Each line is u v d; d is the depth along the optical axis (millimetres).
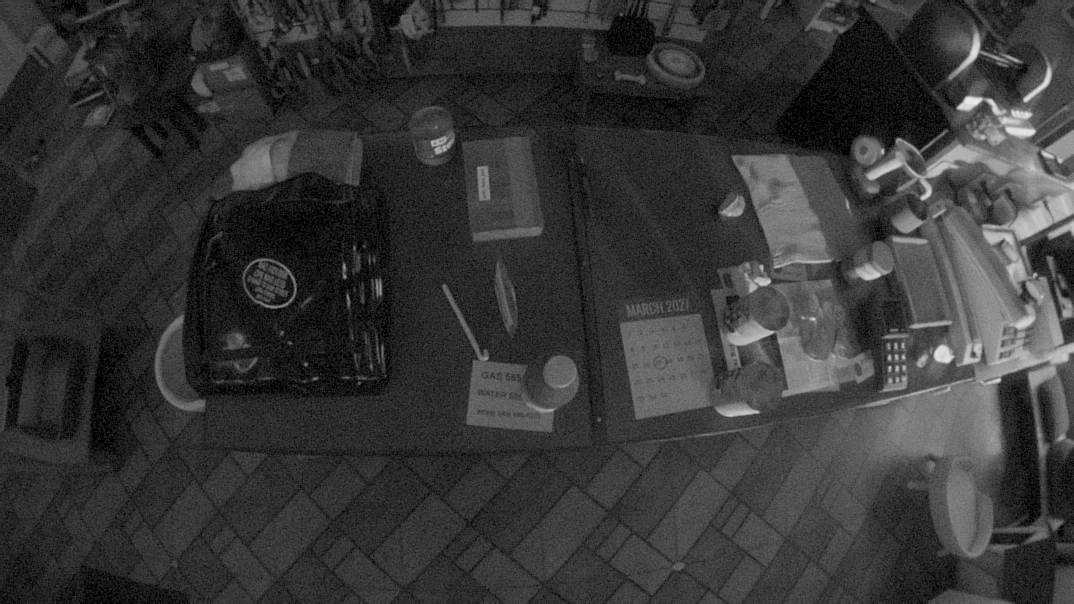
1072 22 1131
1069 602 978
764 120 2093
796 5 2550
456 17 1594
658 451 1517
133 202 1619
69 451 1093
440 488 1412
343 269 585
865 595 1368
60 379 1167
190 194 1659
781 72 2265
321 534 1312
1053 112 1534
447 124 677
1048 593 908
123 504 1212
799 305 721
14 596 910
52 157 1656
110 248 1535
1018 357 761
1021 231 919
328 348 569
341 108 1862
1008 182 854
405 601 1272
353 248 590
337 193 606
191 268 557
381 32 1567
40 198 1567
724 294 716
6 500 1064
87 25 1776
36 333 1113
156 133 1673
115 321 1356
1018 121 1249
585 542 1396
